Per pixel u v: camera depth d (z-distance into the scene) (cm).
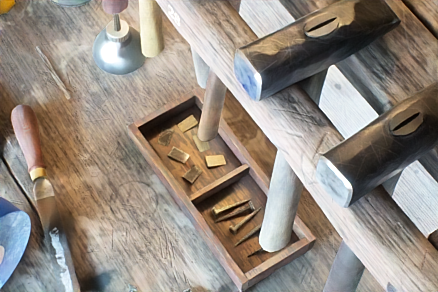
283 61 71.8
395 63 76.0
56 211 118.0
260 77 71.1
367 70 75.8
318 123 73.4
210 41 77.3
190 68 129.4
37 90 127.5
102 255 116.8
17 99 126.8
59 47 130.8
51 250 115.9
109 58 127.0
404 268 68.3
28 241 117.5
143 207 119.9
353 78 77.7
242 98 76.6
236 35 77.0
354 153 68.3
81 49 130.7
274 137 74.8
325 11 74.1
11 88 127.6
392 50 76.6
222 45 76.8
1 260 110.9
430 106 70.6
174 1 79.3
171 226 118.8
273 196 93.6
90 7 133.9
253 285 115.4
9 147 123.5
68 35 131.7
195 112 125.5
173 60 130.0
